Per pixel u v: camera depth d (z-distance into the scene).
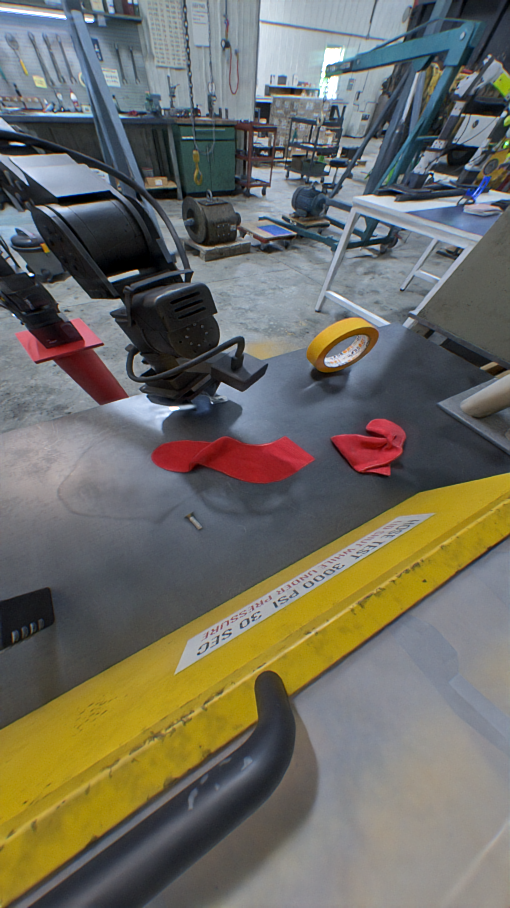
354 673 0.206
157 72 3.222
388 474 0.320
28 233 1.977
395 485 0.319
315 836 0.160
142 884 0.055
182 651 0.165
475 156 1.463
